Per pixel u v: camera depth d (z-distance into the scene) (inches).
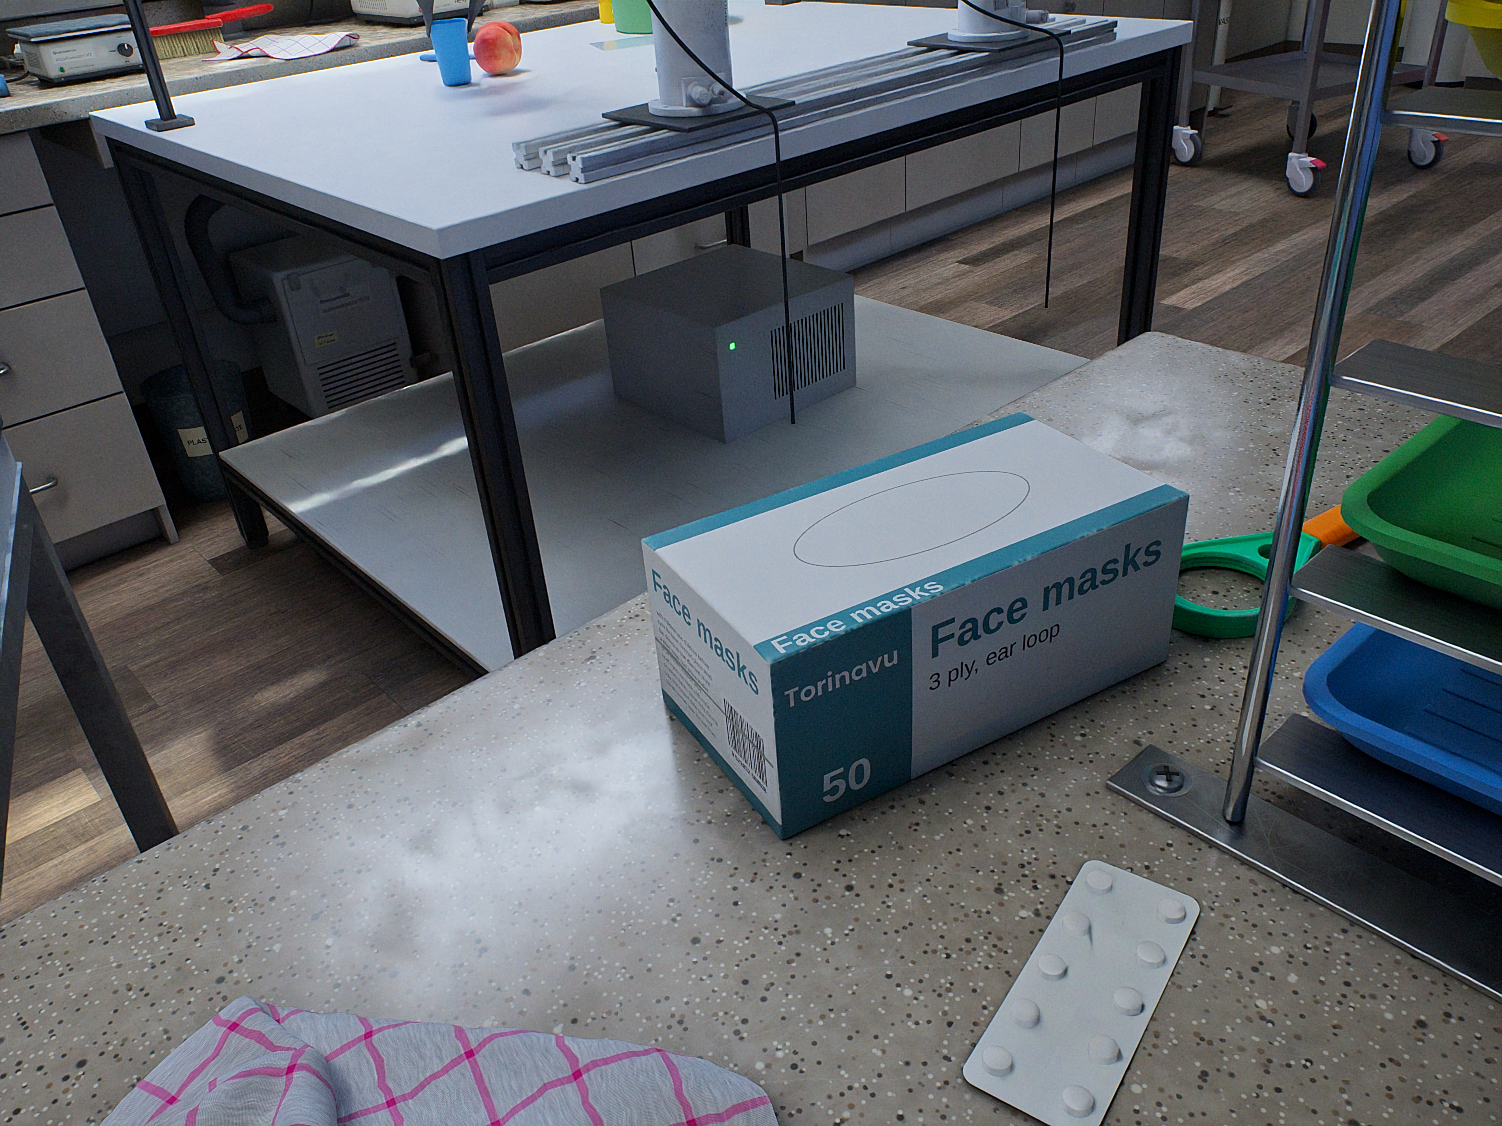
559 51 90.46
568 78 79.34
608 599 71.61
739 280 92.46
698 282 92.79
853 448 86.56
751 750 16.68
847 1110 13.16
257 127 72.34
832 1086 13.42
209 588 94.47
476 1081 13.22
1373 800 14.96
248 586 94.28
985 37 70.30
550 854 16.87
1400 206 156.06
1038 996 14.21
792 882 16.08
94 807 72.87
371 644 85.92
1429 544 13.31
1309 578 14.43
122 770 52.67
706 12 56.22
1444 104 11.46
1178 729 18.14
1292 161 161.45
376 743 19.30
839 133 62.42
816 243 144.83
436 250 49.92
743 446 88.21
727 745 17.52
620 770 18.29
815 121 61.72
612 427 92.84
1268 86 163.35
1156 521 17.82
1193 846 16.09
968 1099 13.16
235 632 88.65
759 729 16.14
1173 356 30.30
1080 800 17.00
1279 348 119.30
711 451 87.89
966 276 145.12
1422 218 151.13
